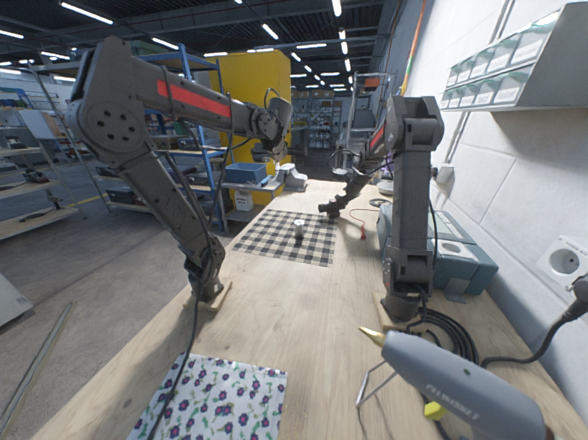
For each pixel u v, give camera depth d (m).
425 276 0.352
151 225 2.555
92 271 1.794
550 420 0.275
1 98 6.556
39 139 5.635
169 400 0.289
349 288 0.486
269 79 2.125
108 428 0.267
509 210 0.474
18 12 9.185
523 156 0.457
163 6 8.691
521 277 0.419
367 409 0.285
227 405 0.287
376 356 0.348
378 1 7.030
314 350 0.356
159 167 0.279
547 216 0.384
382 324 0.388
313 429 0.266
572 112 0.366
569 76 0.289
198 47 13.741
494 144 0.556
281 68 2.121
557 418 0.277
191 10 8.792
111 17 9.221
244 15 8.376
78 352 1.178
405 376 0.210
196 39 12.364
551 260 0.325
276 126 0.431
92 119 0.203
